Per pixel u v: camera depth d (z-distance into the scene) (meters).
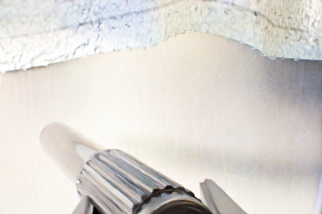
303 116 0.262
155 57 0.234
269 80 0.252
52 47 0.216
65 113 0.230
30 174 0.233
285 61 0.251
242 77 0.247
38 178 0.234
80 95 0.230
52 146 0.157
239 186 0.263
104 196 0.090
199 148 0.251
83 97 0.230
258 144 0.259
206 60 0.241
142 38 0.198
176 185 0.080
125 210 0.080
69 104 0.229
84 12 0.213
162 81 0.238
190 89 0.242
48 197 0.238
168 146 0.247
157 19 0.195
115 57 0.229
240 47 0.243
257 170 0.263
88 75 0.228
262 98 0.253
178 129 0.246
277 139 0.261
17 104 0.223
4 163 0.228
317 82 0.259
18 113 0.224
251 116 0.254
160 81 0.237
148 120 0.241
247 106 0.252
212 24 0.214
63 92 0.227
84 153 0.122
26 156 0.230
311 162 0.271
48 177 0.235
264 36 0.214
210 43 0.239
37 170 0.233
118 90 0.233
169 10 0.198
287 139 0.263
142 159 0.245
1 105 0.221
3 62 0.213
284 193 0.271
